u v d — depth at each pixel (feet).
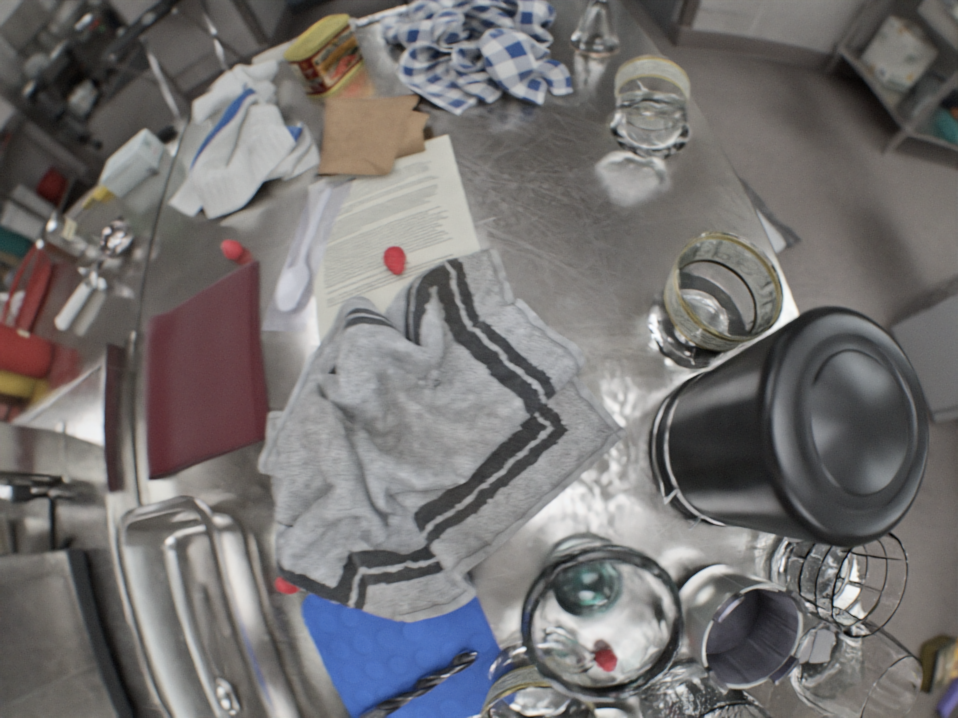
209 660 0.905
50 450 0.789
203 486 1.033
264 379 1.078
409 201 1.166
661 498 1.073
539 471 1.058
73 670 0.542
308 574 0.939
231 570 0.882
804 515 0.520
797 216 4.368
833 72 4.974
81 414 0.879
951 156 4.918
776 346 0.557
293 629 0.991
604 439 1.071
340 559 1.000
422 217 1.159
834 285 4.257
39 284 1.104
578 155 1.205
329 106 1.043
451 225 1.156
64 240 0.974
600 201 1.181
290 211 1.160
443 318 1.098
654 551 1.055
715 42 4.615
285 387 1.082
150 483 1.022
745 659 0.879
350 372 0.895
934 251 4.464
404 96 1.191
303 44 0.993
